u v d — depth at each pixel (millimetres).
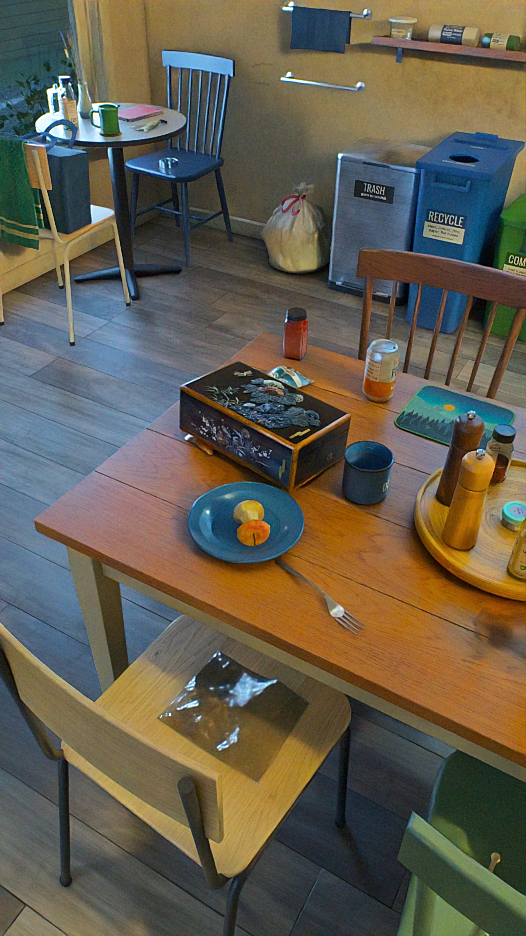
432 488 1278
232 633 1207
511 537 1186
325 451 1308
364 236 3395
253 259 3907
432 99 3276
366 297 1806
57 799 1613
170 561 1168
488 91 3145
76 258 3875
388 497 1299
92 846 1537
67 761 1268
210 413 1334
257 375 1420
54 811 1592
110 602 1380
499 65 3071
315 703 1303
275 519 1241
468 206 2918
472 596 1122
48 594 2070
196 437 1390
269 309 3458
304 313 1601
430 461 1381
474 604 1110
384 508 1276
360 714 1790
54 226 2875
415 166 2917
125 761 906
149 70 3914
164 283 3657
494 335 3298
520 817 1147
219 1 3523
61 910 1441
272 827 1133
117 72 3721
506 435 1224
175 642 1402
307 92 3546
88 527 1226
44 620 1998
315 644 1047
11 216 2888
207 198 4168
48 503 2368
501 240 3047
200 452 1390
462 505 1112
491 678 1007
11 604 2040
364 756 1705
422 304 3270
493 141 3145
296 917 1438
